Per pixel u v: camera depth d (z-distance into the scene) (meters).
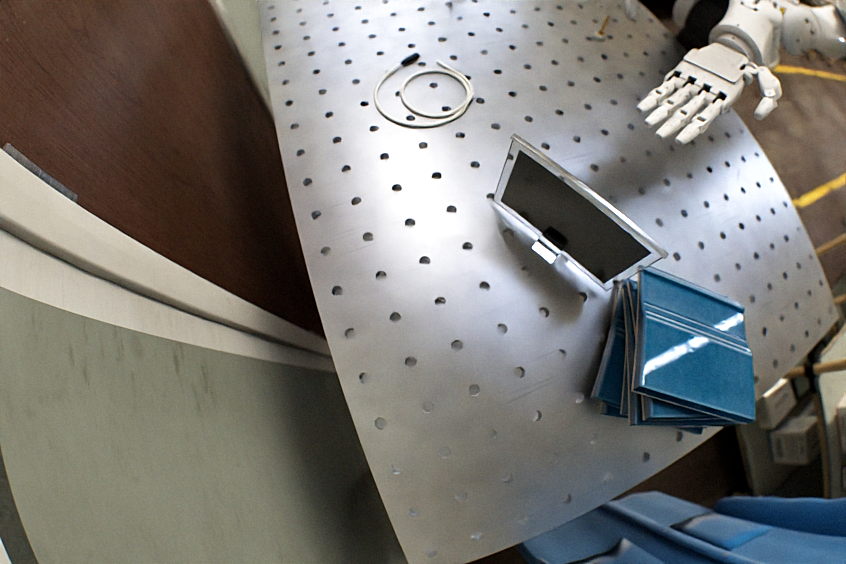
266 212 0.840
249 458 0.391
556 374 0.383
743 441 0.918
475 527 0.336
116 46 0.290
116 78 0.294
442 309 0.403
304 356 0.781
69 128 0.215
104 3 0.248
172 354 0.318
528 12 0.559
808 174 1.451
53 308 0.176
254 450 0.411
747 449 0.905
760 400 0.904
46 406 0.144
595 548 0.473
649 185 0.454
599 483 0.348
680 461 1.060
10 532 0.066
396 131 0.471
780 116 1.573
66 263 0.200
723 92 0.285
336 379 0.996
